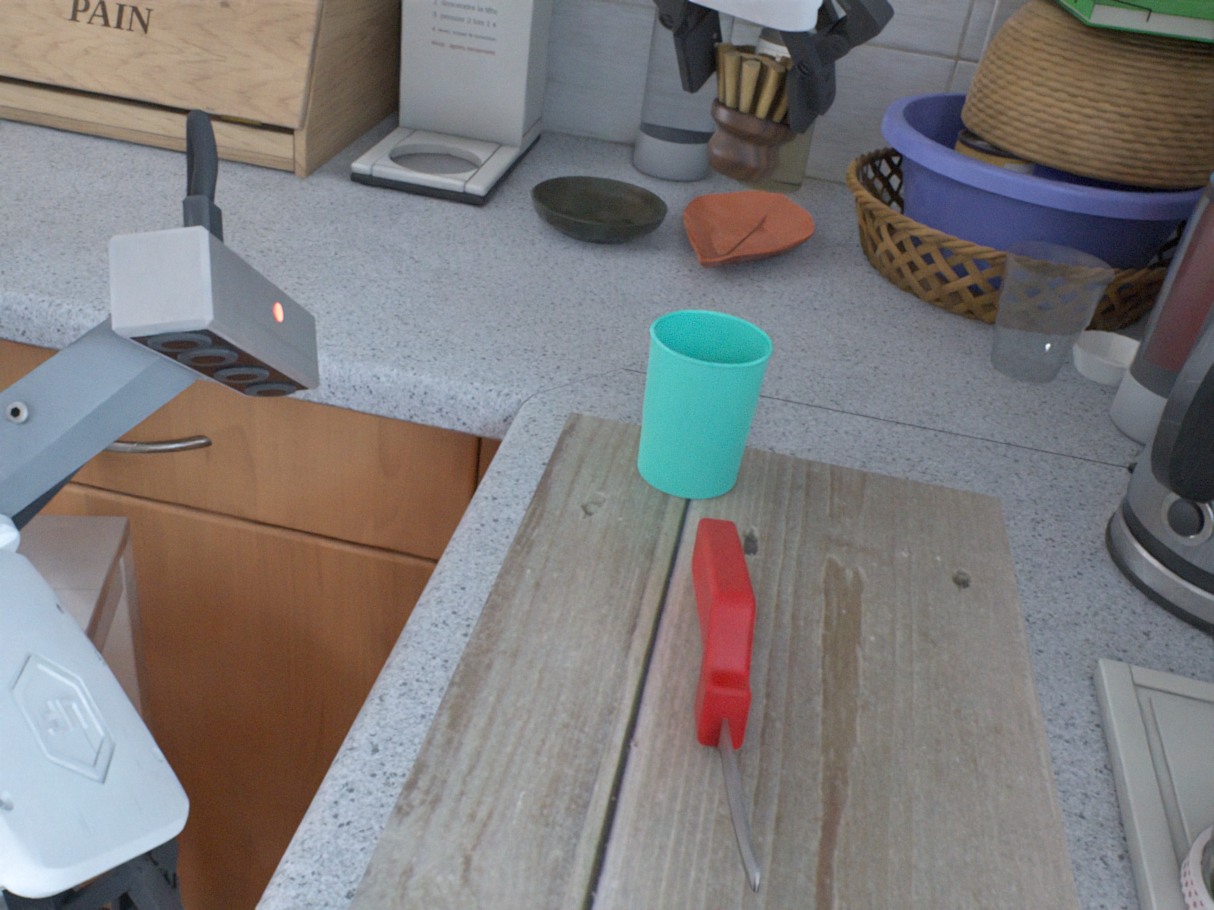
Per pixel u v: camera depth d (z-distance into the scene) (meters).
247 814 1.159
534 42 1.190
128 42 1.106
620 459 0.765
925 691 0.608
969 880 0.507
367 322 0.889
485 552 0.664
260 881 1.210
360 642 1.013
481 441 0.887
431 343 0.873
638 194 1.144
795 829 0.519
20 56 1.119
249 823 1.165
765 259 1.102
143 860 0.340
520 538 0.677
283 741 1.095
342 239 1.018
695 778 0.537
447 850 0.486
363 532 0.950
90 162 1.099
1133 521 0.720
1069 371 0.972
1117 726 0.583
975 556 0.720
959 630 0.655
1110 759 0.578
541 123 1.306
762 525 0.720
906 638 0.643
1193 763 0.567
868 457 0.809
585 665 0.593
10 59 1.121
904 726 0.583
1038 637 0.660
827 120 1.296
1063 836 0.535
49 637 0.334
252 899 1.228
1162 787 0.553
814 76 0.563
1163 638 0.674
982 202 1.009
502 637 0.603
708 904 0.480
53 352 0.915
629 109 1.329
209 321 0.283
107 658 0.975
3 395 0.316
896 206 1.285
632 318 0.954
